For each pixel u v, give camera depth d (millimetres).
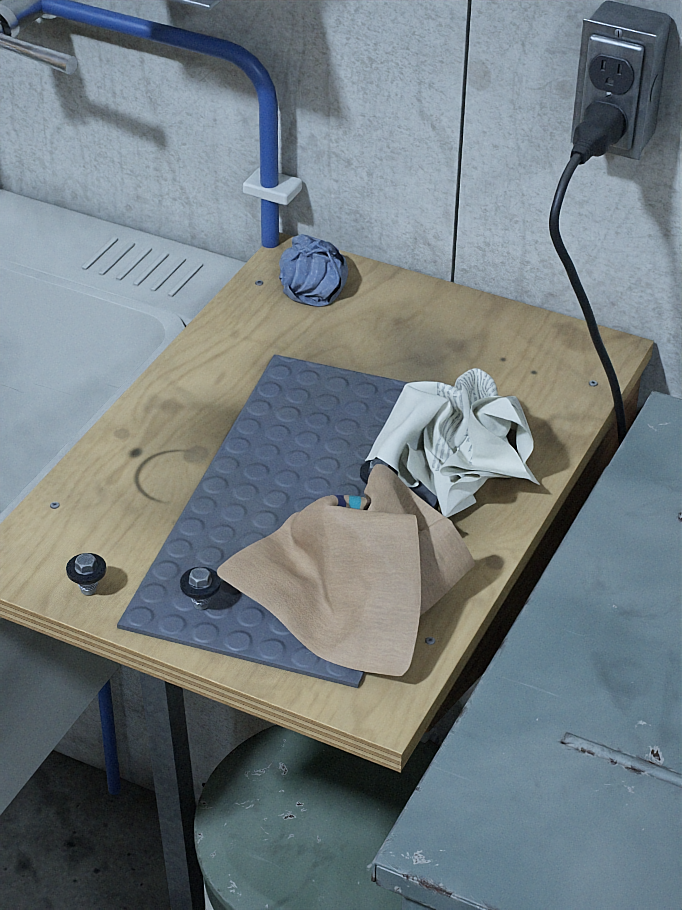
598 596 1298
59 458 1474
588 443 1434
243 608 1287
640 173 1453
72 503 1374
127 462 1410
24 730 1591
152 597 1294
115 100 1655
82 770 2333
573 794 1164
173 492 1385
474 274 1587
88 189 1735
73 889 2195
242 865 1721
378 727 1212
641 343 1533
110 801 2296
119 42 1613
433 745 1844
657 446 1423
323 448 1419
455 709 1939
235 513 1362
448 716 1951
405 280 1598
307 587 1293
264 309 1563
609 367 1436
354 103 1538
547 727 1206
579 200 1494
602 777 1175
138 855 2234
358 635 1245
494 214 1540
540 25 1416
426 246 1593
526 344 1530
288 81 1556
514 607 1390
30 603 1294
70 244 1703
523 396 1478
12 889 2194
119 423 1446
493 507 1377
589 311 1389
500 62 1451
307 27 1515
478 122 1493
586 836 1139
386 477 1319
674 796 1164
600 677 1240
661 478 1395
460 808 1154
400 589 1239
